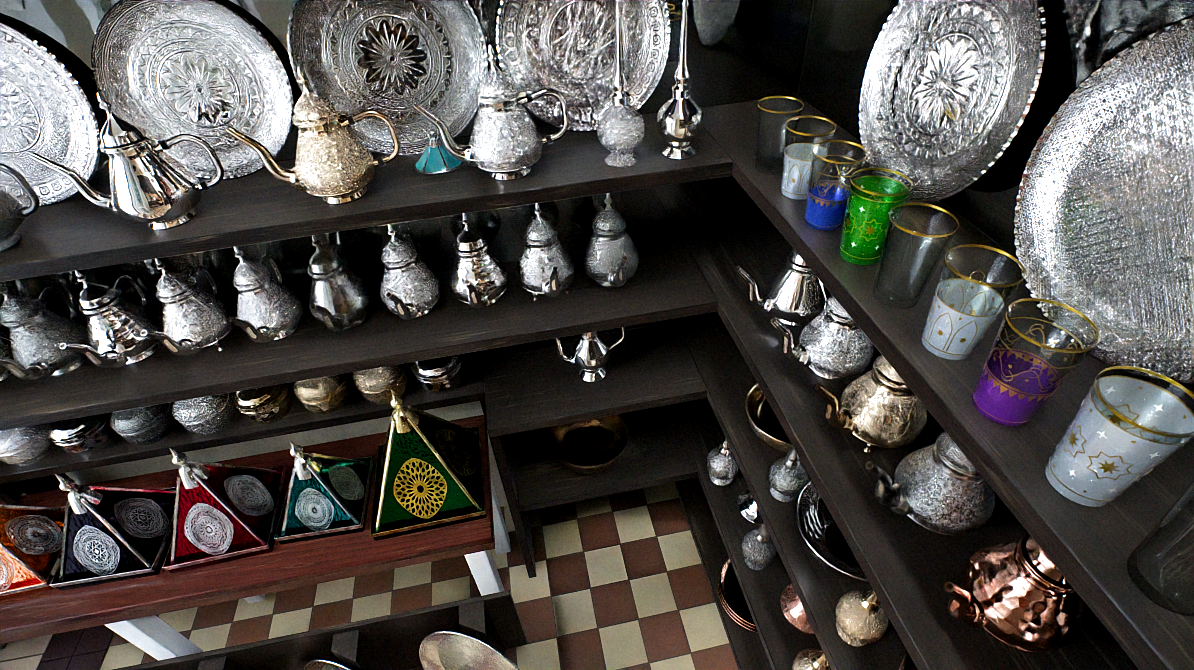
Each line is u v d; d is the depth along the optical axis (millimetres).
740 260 1052
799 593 821
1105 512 378
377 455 1129
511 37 819
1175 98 421
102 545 961
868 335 547
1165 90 427
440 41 808
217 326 912
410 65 817
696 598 1404
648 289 1001
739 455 994
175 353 868
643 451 1341
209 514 972
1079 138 490
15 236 739
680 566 1467
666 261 1062
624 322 956
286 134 827
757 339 891
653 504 1606
